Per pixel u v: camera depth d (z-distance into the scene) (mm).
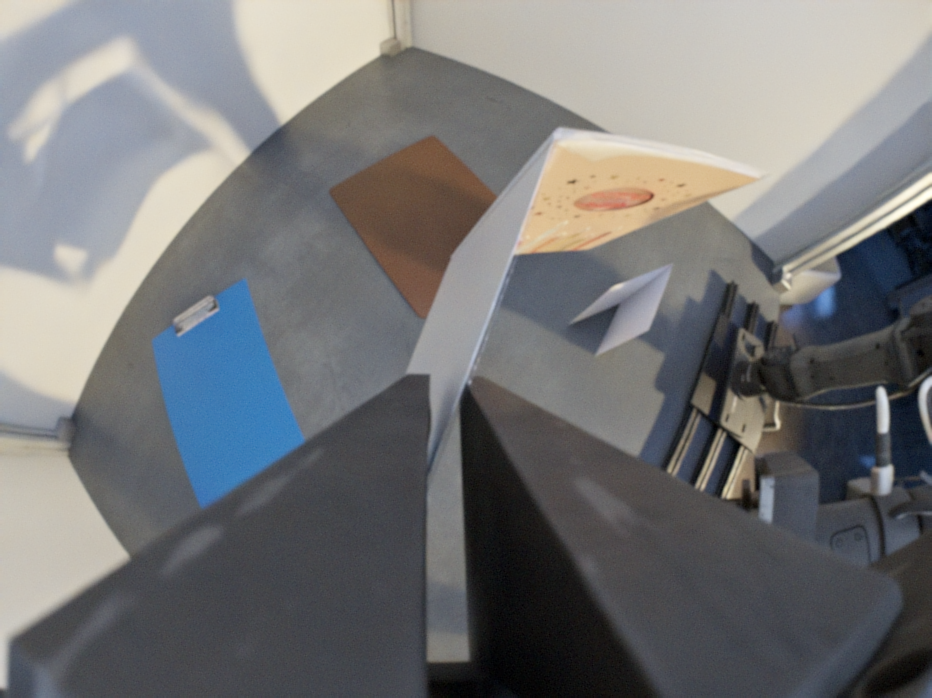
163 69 279
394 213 530
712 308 534
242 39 360
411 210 533
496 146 588
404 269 505
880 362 181
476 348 86
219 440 416
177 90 327
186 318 458
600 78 527
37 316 263
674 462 438
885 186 255
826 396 1430
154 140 347
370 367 467
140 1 164
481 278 115
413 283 500
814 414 1391
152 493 379
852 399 1444
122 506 361
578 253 537
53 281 278
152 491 380
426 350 186
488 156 580
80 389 398
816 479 70
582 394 477
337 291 492
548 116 626
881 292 1798
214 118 429
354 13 503
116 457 383
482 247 139
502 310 502
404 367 470
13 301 207
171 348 444
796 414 1382
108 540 318
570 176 123
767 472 103
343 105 602
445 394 99
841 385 243
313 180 544
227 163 522
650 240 559
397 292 498
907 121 147
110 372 421
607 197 154
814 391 290
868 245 1951
